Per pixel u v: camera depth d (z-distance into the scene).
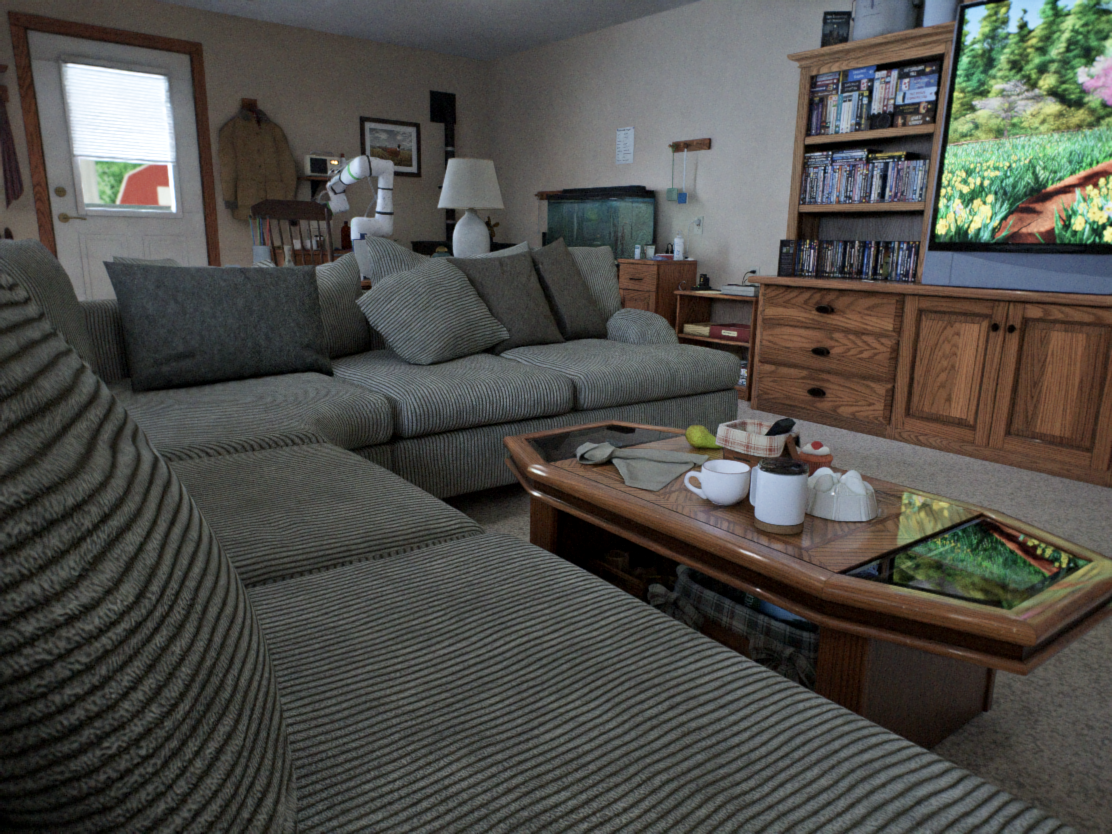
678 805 0.658
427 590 1.037
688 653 0.901
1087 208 3.066
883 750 0.738
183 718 0.395
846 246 4.129
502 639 0.924
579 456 1.863
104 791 0.358
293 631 0.927
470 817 0.644
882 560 1.354
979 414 3.454
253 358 2.443
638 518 1.560
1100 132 3.006
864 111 3.942
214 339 2.343
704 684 0.838
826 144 4.344
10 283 0.505
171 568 0.426
